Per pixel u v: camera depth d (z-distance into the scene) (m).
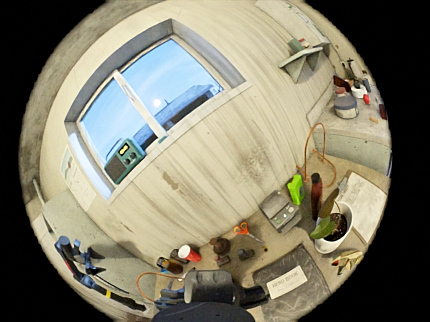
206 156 0.454
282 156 0.499
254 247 0.374
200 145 0.443
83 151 0.431
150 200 0.466
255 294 0.070
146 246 0.526
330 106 0.418
